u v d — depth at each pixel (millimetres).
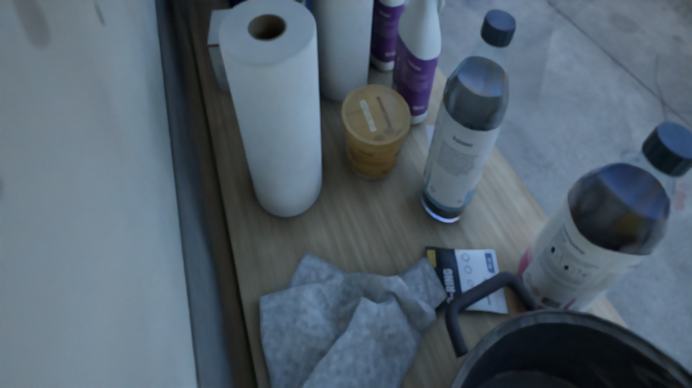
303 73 395
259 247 512
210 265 490
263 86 380
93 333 159
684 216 875
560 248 386
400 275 494
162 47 539
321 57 632
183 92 657
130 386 181
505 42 370
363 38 614
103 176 211
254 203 551
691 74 1184
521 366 429
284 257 506
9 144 133
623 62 1202
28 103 152
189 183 483
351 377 396
